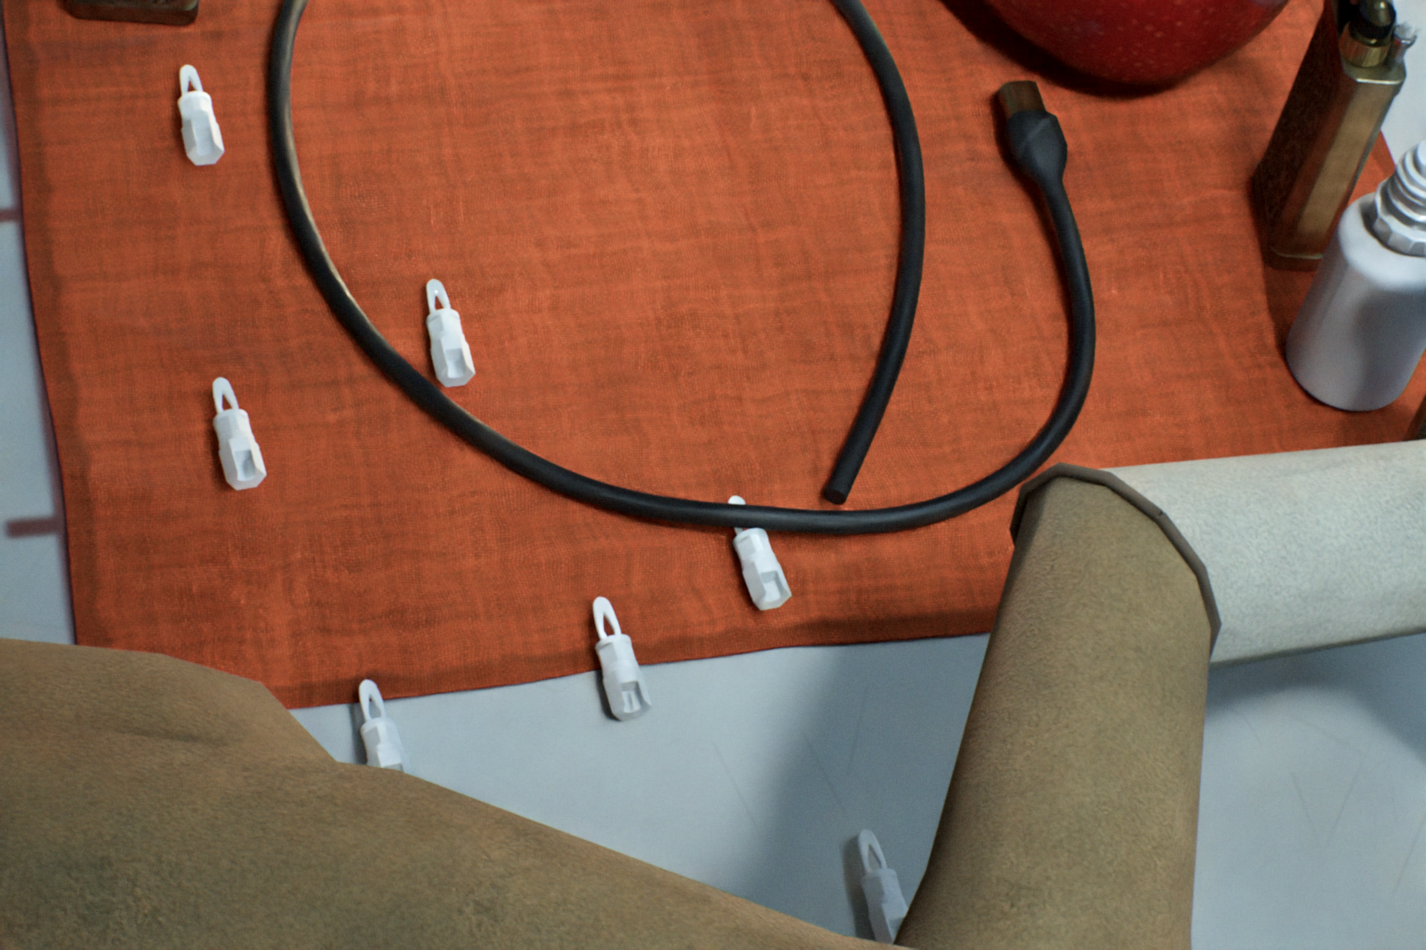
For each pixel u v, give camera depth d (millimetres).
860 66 671
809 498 605
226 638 571
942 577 598
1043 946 418
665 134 653
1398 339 614
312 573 581
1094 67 656
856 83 668
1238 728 589
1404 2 705
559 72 659
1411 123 684
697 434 610
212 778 392
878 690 584
